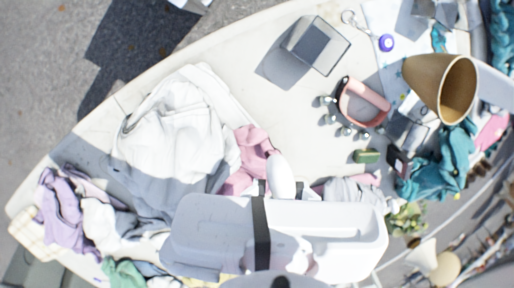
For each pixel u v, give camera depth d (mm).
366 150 539
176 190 346
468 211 2523
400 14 367
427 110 516
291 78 423
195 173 369
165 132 349
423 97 367
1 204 1073
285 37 378
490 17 336
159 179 340
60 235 359
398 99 484
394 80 454
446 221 2404
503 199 2990
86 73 822
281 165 235
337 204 212
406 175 496
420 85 362
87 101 897
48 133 916
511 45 336
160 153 349
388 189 664
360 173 596
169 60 365
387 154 568
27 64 671
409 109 505
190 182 357
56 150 401
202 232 180
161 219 462
